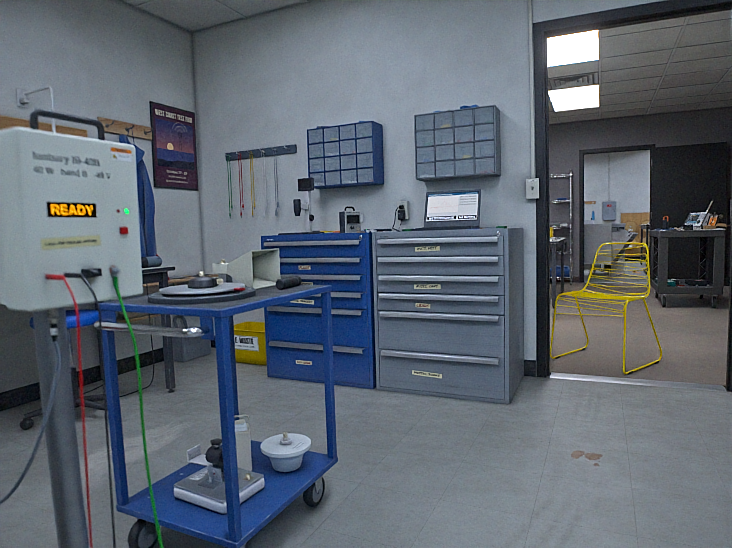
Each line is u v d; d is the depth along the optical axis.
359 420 2.453
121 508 1.414
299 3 3.536
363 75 3.385
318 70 3.528
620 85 5.858
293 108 3.643
